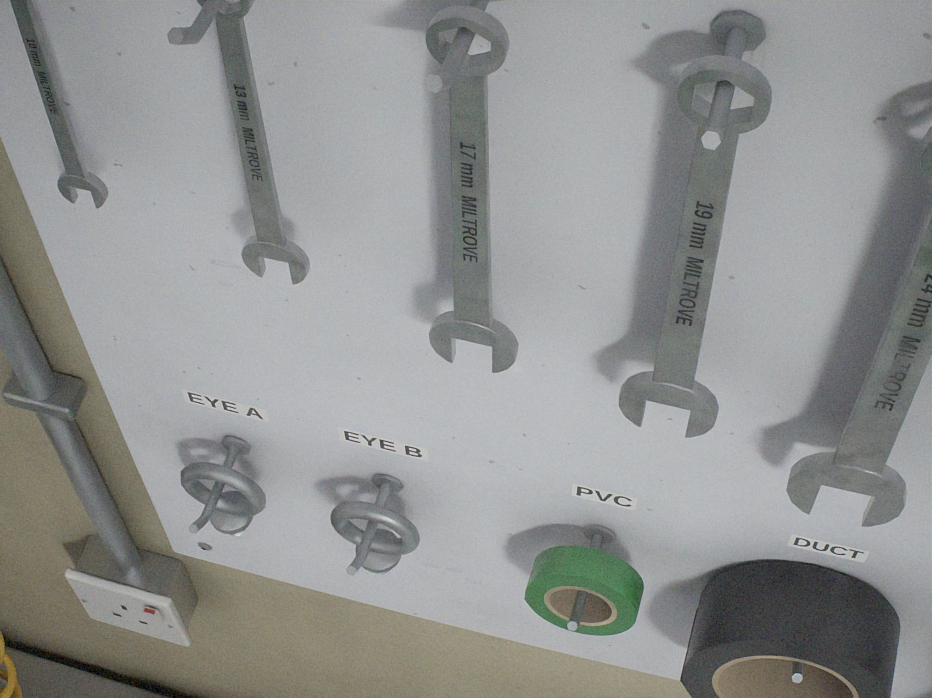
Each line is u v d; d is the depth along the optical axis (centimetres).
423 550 92.7
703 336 65.3
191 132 63.1
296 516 93.8
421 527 89.9
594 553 81.2
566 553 81.5
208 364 80.1
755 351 65.2
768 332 63.7
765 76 51.2
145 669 140.3
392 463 83.8
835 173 54.2
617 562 81.2
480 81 51.0
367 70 56.7
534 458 78.8
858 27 48.0
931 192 53.5
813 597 78.9
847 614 78.6
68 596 128.2
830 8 47.7
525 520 85.3
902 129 51.3
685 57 51.5
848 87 50.4
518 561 90.2
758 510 77.0
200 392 83.1
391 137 59.8
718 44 50.5
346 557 97.1
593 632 84.6
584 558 81.0
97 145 65.8
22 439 101.6
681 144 55.4
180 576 112.4
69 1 57.8
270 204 60.5
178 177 66.2
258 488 85.3
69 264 75.3
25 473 106.7
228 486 92.9
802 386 66.4
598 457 76.9
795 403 67.7
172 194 67.4
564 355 69.7
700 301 57.8
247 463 89.2
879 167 53.3
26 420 98.6
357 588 101.1
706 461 74.2
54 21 59.1
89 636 136.7
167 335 78.7
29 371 86.8
